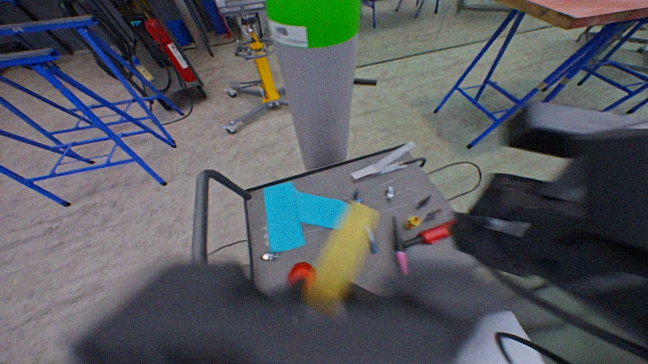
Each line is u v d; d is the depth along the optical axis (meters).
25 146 1.654
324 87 0.474
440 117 1.656
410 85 1.947
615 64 1.536
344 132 0.661
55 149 1.282
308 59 0.416
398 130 1.586
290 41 0.394
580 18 0.646
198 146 1.572
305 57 0.413
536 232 0.138
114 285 1.012
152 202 1.289
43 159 1.557
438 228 0.422
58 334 0.903
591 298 0.101
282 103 1.731
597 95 1.741
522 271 0.176
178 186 1.354
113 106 1.097
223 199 1.280
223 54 2.517
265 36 2.770
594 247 0.105
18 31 0.998
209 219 1.203
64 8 1.101
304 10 0.346
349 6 0.365
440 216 0.467
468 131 1.548
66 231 1.195
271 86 1.640
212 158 1.491
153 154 1.541
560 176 0.146
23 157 1.579
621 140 0.078
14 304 0.980
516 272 0.182
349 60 0.455
